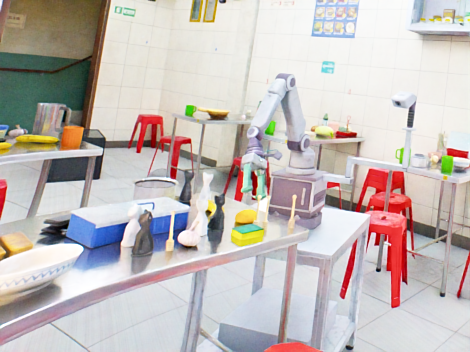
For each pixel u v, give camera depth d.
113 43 5.701
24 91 6.002
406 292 2.678
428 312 2.457
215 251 1.193
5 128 2.343
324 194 1.907
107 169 4.633
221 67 5.602
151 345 1.871
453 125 3.769
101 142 4.223
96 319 2.040
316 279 2.709
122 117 5.845
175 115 4.399
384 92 4.205
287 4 5.099
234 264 2.763
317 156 4.545
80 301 0.918
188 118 4.276
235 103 5.263
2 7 4.812
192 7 6.112
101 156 4.225
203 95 5.727
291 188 1.792
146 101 6.118
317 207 1.846
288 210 1.789
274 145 4.902
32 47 6.034
